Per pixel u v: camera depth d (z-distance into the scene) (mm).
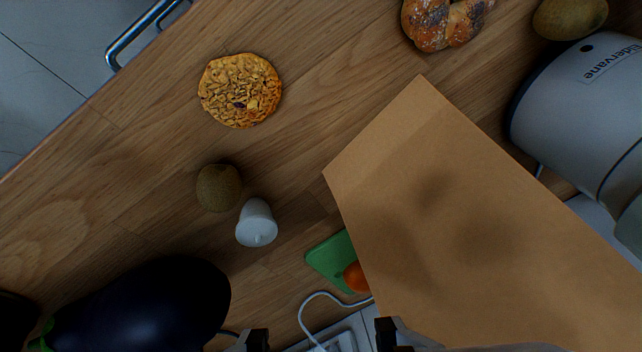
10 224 269
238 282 426
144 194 285
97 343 267
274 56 231
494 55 282
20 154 1055
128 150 251
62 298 352
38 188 253
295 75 246
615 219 248
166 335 240
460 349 100
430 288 192
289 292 482
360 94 273
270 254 400
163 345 242
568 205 507
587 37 274
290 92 254
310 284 482
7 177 240
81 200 272
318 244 412
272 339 591
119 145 246
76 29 863
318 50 237
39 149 232
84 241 304
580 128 253
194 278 261
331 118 282
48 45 872
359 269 443
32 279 320
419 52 260
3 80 899
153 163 265
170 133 251
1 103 938
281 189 326
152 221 310
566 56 275
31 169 241
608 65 246
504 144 373
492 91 311
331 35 232
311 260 421
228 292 281
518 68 300
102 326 262
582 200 501
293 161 305
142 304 248
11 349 312
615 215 244
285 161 302
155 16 276
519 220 170
